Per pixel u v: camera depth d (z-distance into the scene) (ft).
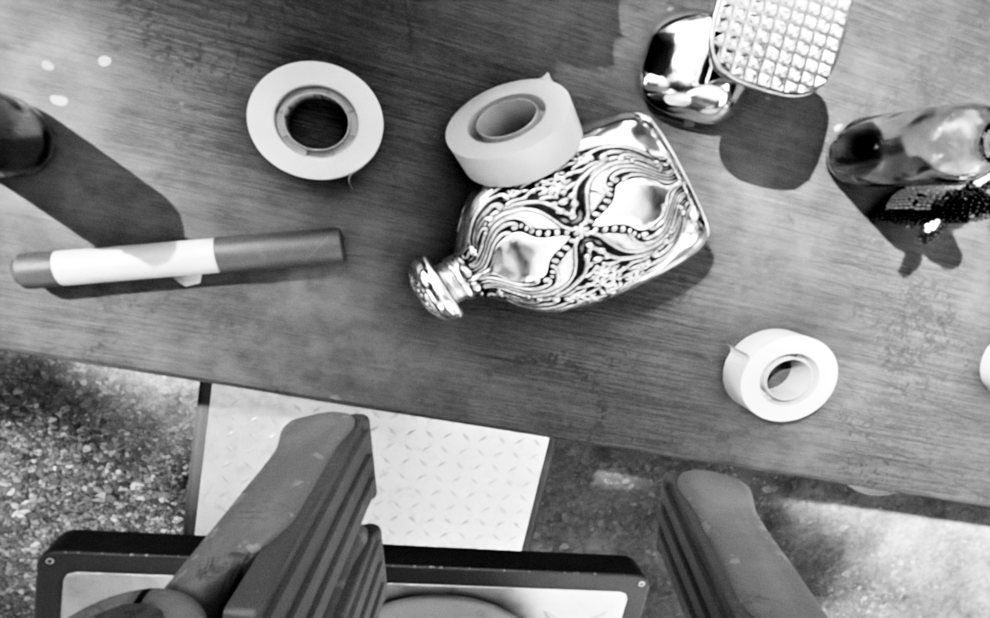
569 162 0.927
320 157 0.960
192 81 0.936
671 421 1.213
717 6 0.823
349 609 0.330
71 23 0.894
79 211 0.958
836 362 1.237
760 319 1.187
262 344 1.052
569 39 1.005
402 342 1.089
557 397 1.162
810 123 1.103
